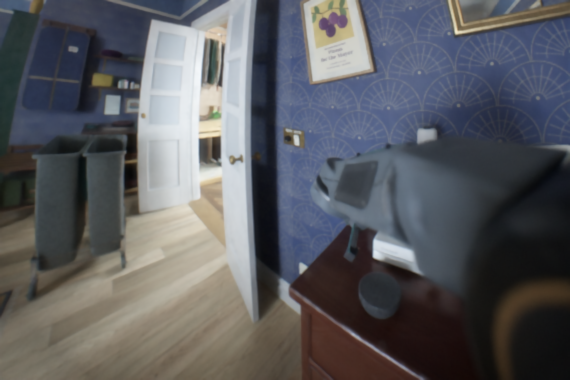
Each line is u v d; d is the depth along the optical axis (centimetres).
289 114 101.4
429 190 7.3
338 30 91.4
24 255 48.9
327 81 87.7
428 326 15.0
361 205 12.8
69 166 70.0
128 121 176.8
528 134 40.0
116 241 73.3
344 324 17.2
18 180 73.1
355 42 84.6
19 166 75.2
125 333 37.2
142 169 136.3
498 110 47.7
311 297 22.3
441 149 9.5
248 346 43.3
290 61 109.5
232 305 61.9
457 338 12.5
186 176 163.8
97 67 170.8
